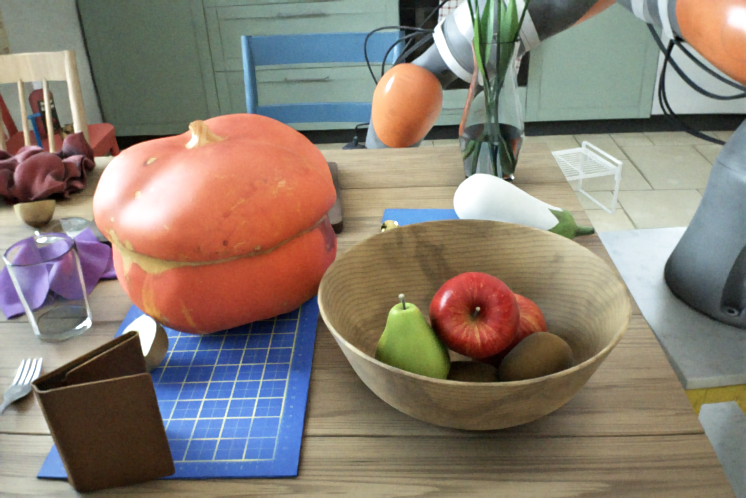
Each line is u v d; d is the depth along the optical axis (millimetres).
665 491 507
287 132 712
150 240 605
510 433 573
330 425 594
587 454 547
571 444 558
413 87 1188
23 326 762
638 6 910
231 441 579
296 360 672
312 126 3336
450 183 1050
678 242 949
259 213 600
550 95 3198
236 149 630
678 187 2739
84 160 1141
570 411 592
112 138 2412
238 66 3213
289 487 535
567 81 3161
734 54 716
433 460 551
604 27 3030
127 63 3245
